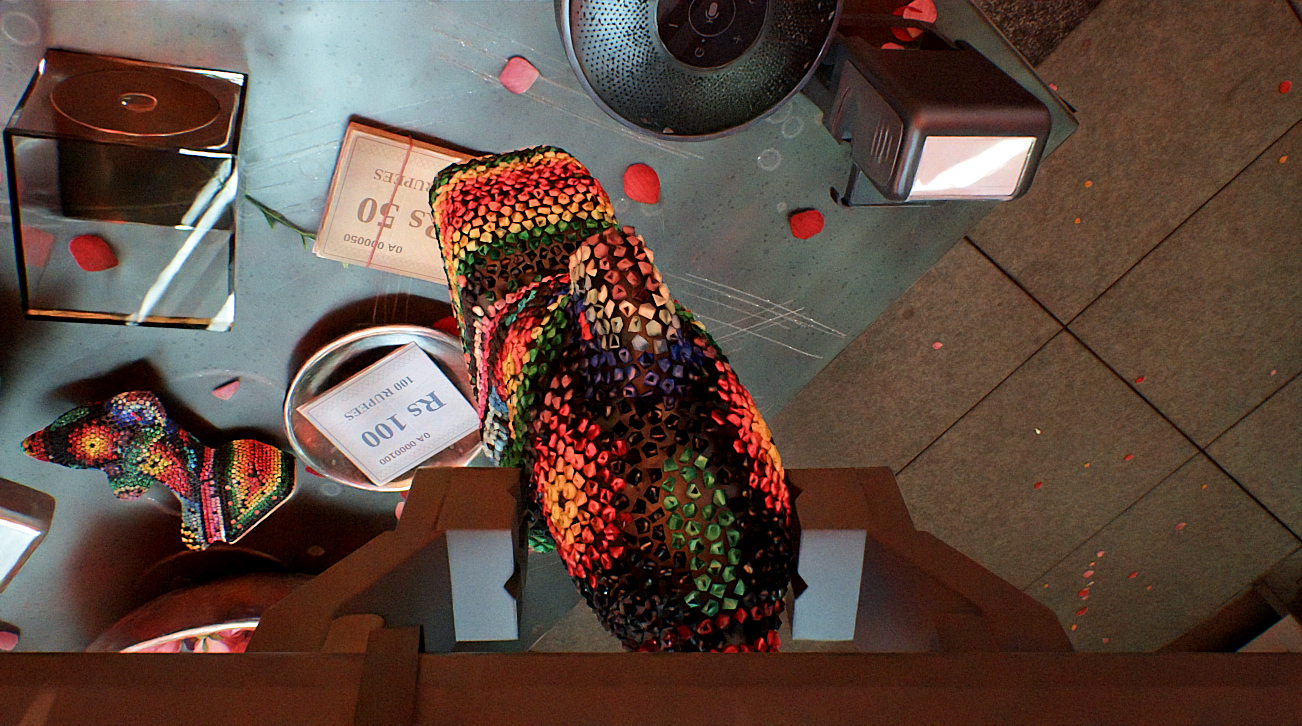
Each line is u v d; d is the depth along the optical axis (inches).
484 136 19.42
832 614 5.48
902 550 5.06
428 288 21.05
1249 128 67.50
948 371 74.25
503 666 3.90
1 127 17.39
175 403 21.29
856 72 17.79
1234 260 74.22
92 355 20.23
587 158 20.16
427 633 5.27
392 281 20.77
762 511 5.14
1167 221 70.60
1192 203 70.16
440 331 20.72
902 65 17.48
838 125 18.70
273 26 17.43
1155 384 80.13
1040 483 83.91
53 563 22.98
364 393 20.99
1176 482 88.09
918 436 77.52
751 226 21.94
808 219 22.01
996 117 16.49
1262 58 64.49
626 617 5.14
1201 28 62.21
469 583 5.37
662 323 5.11
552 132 19.68
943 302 70.31
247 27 17.35
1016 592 4.75
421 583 5.13
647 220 21.28
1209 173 68.96
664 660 3.94
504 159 8.21
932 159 16.67
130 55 17.19
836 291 23.48
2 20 16.46
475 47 18.40
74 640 24.44
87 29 16.81
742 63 18.13
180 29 17.13
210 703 3.70
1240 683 3.81
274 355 21.15
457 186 7.66
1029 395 77.64
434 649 5.35
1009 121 16.55
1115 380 78.84
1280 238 73.97
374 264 19.99
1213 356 79.75
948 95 16.62
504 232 7.28
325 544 24.46
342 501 23.81
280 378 21.50
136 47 17.14
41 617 23.80
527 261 7.27
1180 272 73.71
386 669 3.78
